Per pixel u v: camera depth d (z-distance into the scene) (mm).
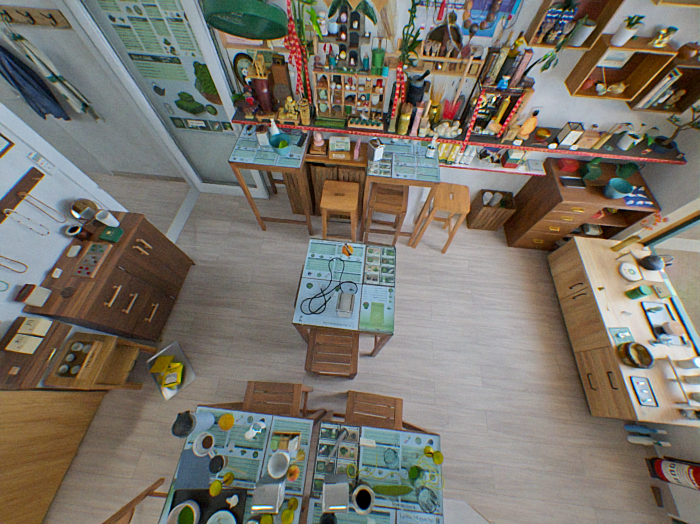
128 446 2119
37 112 2487
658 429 2121
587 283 2405
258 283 2808
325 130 2209
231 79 2211
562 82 1971
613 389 2073
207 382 2351
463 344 2563
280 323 2614
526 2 1611
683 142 2158
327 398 2315
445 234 3165
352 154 2457
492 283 2877
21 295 1646
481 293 2818
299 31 1837
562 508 2007
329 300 1649
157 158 3122
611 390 2088
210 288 2768
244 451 1278
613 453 2179
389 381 2392
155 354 2429
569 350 2561
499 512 1987
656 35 1681
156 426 2187
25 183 1638
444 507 1835
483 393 2365
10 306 1643
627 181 2410
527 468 2117
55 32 2038
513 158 2418
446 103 2159
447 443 2182
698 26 1624
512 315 2712
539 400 2350
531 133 2236
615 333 2150
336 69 1939
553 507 2008
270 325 2602
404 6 1687
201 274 2840
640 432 2151
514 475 2094
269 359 2454
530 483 2073
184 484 1201
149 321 2242
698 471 1750
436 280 2877
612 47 1611
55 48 2143
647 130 2218
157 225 3122
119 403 2258
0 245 1567
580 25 1603
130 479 2023
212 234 3082
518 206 2946
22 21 1978
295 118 2176
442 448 2165
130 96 2346
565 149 2151
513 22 1700
